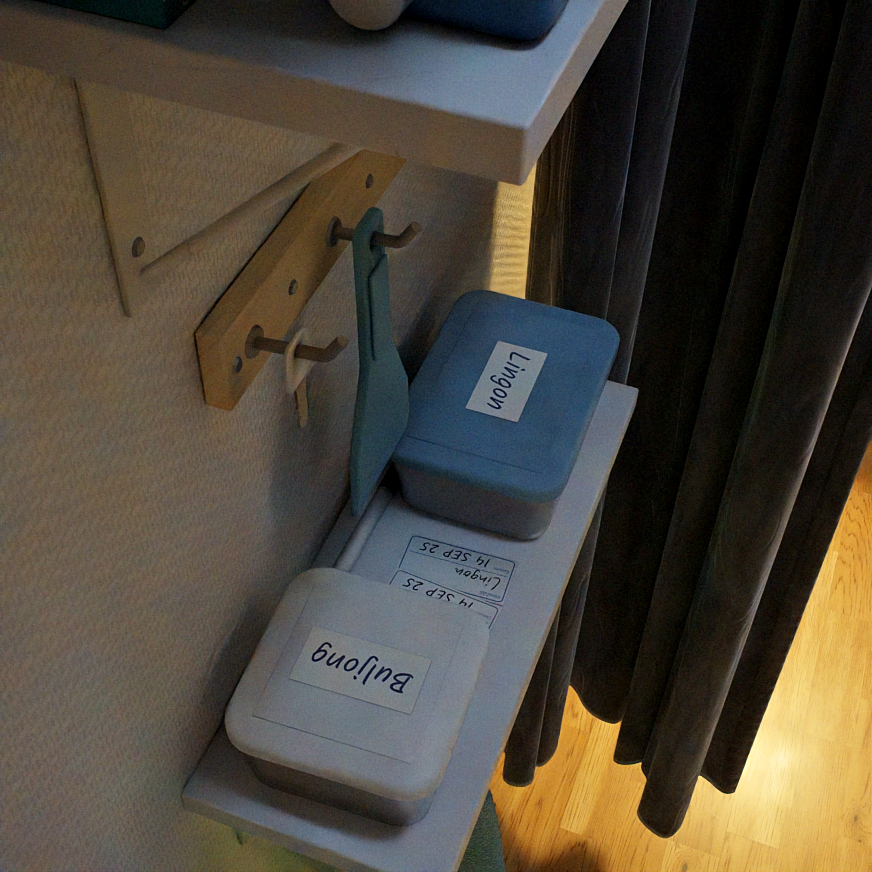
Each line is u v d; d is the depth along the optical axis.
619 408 0.866
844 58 0.781
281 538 0.703
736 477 1.057
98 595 0.508
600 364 0.806
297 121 0.321
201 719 0.661
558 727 1.501
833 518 1.153
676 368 1.160
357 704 0.629
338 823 0.652
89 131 0.405
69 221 0.413
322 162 0.390
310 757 0.609
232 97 0.323
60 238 0.410
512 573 0.765
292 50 0.318
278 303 0.566
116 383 0.473
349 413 0.758
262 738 0.616
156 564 0.553
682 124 1.005
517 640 0.732
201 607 0.617
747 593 1.126
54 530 0.459
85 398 0.454
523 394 0.784
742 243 0.951
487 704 0.703
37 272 0.403
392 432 0.710
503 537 0.785
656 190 0.940
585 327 0.829
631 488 1.307
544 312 0.839
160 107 0.448
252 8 0.332
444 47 0.321
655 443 1.241
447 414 0.770
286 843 0.654
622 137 0.866
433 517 0.794
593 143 0.872
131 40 0.322
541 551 0.778
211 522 0.600
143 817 0.621
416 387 0.787
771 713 1.788
